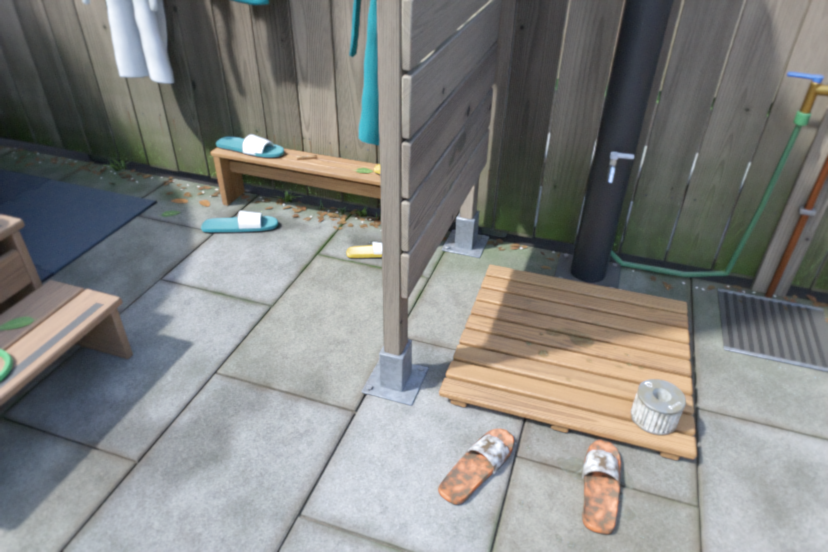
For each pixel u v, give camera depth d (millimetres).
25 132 2626
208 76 2175
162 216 2247
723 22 1580
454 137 1517
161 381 1576
